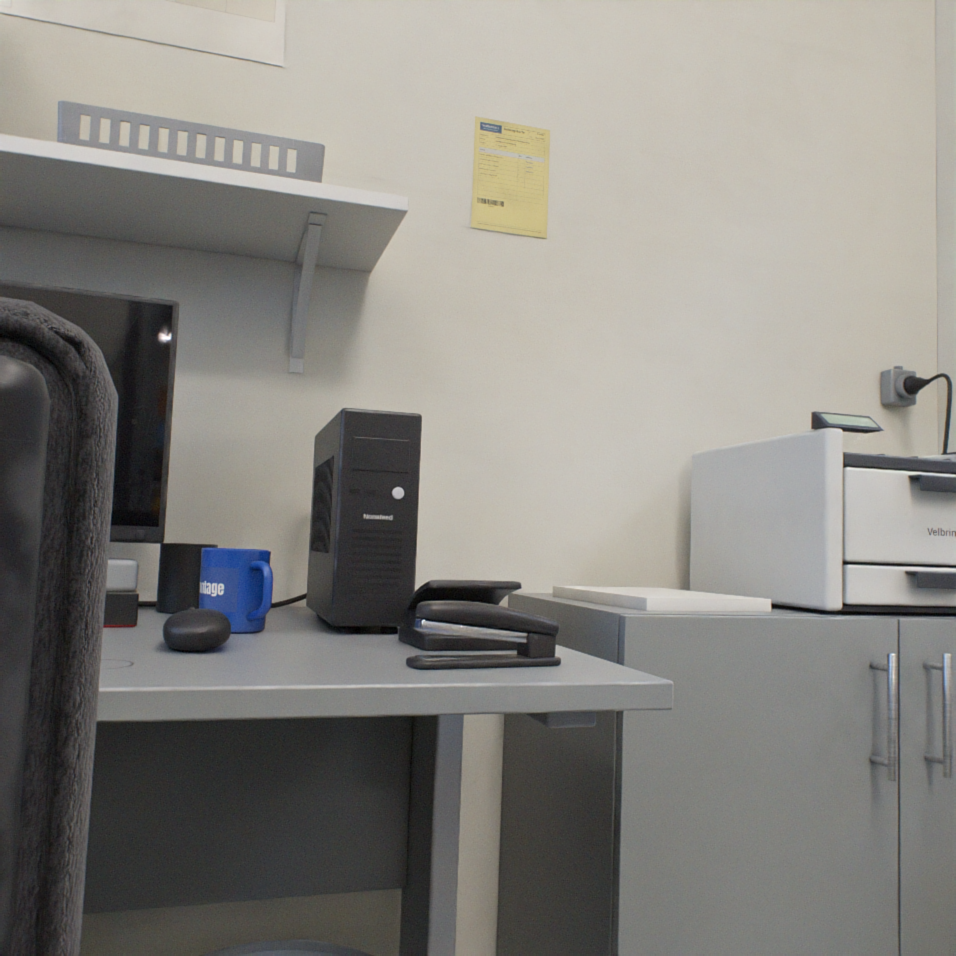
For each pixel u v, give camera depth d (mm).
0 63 1365
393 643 955
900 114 1887
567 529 1595
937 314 1880
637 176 1686
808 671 1186
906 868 1211
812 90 1822
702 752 1130
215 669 722
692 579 1588
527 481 1578
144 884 1199
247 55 1477
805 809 1170
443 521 1527
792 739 1171
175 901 1210
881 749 1212
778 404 1746
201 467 1414
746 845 1140
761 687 1162
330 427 1131
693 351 1697
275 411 1454
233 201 1216
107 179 1156
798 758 1172
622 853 1088
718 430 1702
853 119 1849
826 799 1181
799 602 1288
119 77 1416
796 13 1823
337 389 1487
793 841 1161
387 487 1047
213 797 1233
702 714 1134
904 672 1232
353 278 1508
